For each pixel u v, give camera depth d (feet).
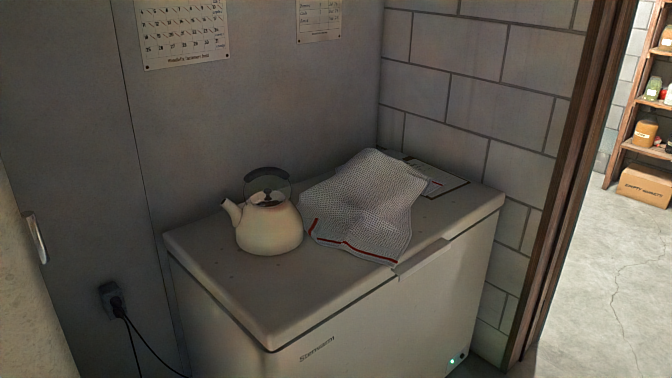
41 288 1.991
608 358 6.574
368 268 3.911
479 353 6.596
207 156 4.909
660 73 10.750
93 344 4.723
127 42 3.921
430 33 5.565
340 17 5.497
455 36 5.323
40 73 3.535
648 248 9.220
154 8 3.970
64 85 3.691
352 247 4.159
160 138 4.460
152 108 4.295
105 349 4.848
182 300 4.512
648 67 10.711
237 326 3.573
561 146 4.769
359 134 6.519
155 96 4.274
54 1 3.423
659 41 10.426
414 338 4.924
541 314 6.521
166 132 4.482
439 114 5.847
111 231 4.438
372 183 4.785
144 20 3.948
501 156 5.360
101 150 4.097
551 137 4.835
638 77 10.261
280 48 5.066
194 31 4.304
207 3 4.292
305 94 5.559
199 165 4.879
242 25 4.640
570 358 6.583
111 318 4.569
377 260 4.001
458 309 5.527
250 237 3.992
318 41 5.403
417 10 5.618
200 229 4.414
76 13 3.561
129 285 4.789
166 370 5.561
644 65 10.141
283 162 5.704
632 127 11.399
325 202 4.708
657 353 6.645
